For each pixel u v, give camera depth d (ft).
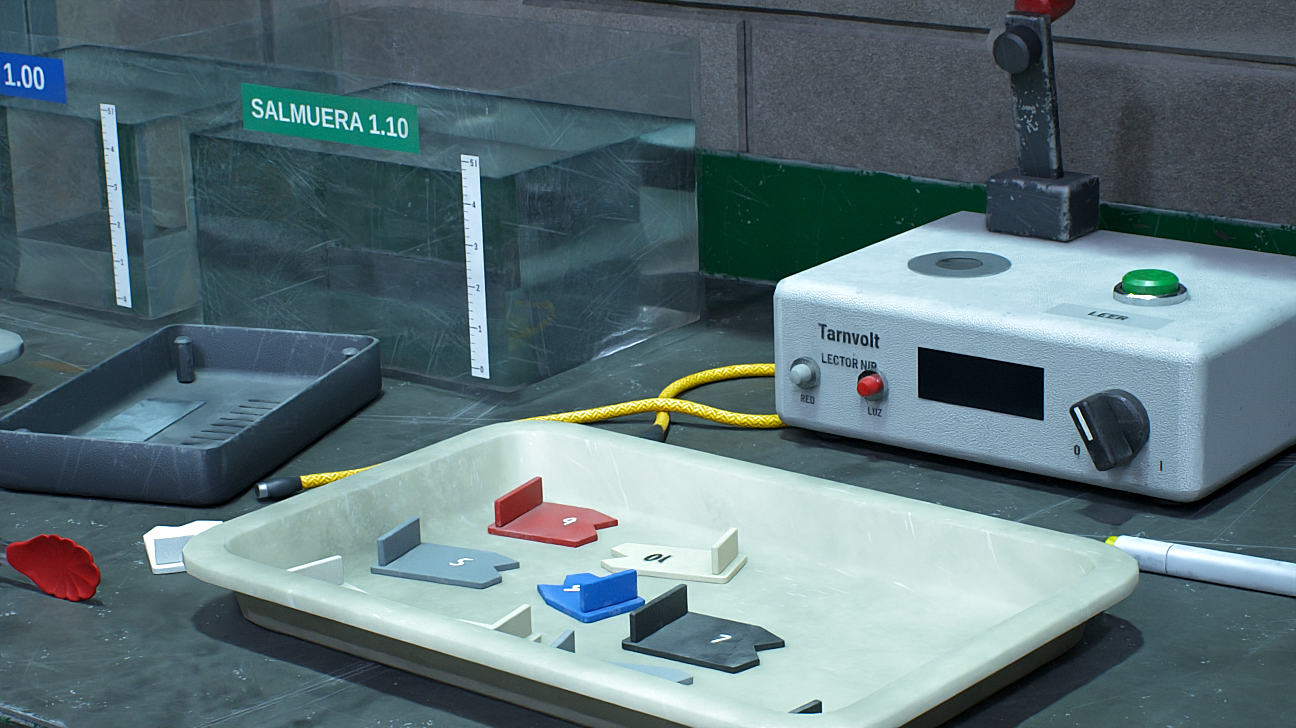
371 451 4.921
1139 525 4.456
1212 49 5.198
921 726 3.698
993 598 4.115
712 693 3.590
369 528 4.396
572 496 4.593
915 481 4.685
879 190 5.640
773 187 5.794
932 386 4.681
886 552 4.227
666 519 4.477
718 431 4.966
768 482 4.354
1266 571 4.155
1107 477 4.525
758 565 4.304
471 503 4.559
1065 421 4.545
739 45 5.831
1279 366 4.601
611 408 5.015
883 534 4.228
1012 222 5.042
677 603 4.073
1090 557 4.004
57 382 5.369
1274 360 4.583
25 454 4.735
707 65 5.884
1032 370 4.558
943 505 4.571
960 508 4.555
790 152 5.810
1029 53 4.881
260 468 4.767
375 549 4.396
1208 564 4.199
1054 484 4.650
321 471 4.827
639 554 4.334
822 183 5.719
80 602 4.282
